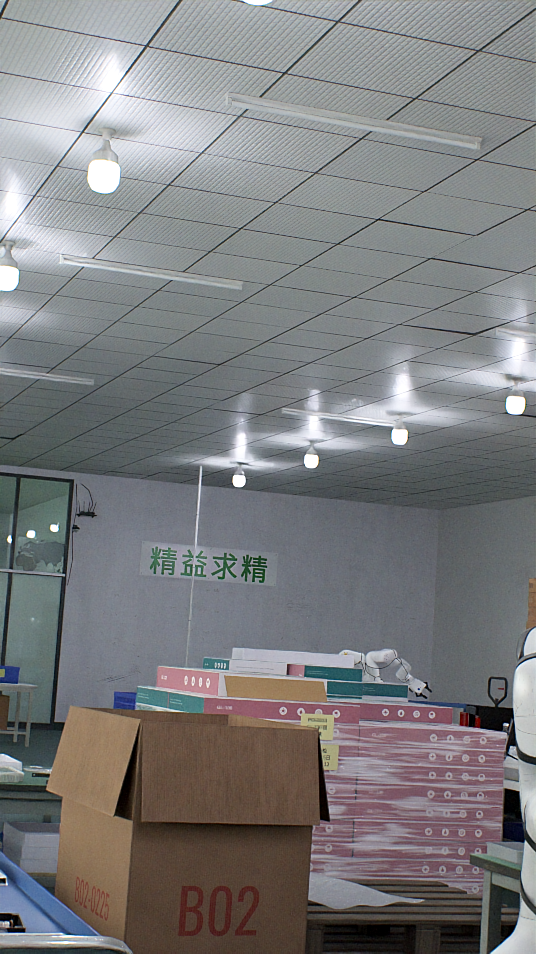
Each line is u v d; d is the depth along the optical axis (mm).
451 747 6824
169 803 4869
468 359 12383
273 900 5036
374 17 5937
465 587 23382
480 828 6844
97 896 5118
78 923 2336
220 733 5002
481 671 22625
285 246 9341
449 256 9334
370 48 6238
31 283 10776
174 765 4911
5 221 9215
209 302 10981
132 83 6807
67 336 12565
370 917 5490
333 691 9520
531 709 3010
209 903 4951
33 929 2387
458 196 8116
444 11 5840
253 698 6629
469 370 12836
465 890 6793
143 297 10970
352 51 6281
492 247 9069
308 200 8370
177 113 7148
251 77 6639
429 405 14702
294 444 18052
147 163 7917
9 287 9624
